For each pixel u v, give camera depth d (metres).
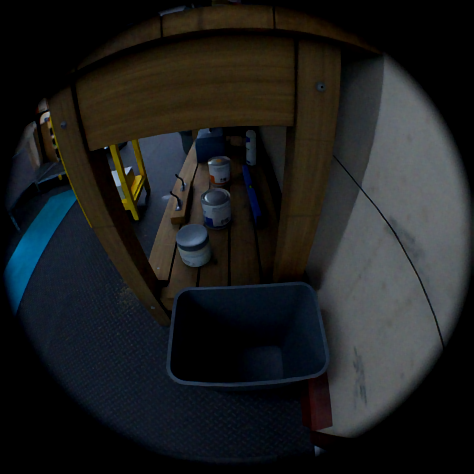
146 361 0.660
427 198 0.172
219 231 0.819
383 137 0.240
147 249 1.088
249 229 0.820
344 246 0.424
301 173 0.343
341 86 0.317
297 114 0.274
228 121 0.292
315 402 0.399
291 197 0.378
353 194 0.367
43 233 1.238
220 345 0.691
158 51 0.200
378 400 0.208
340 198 0.428
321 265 0.568
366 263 0.332
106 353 0.661
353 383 0.311
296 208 0.394
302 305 0.481
